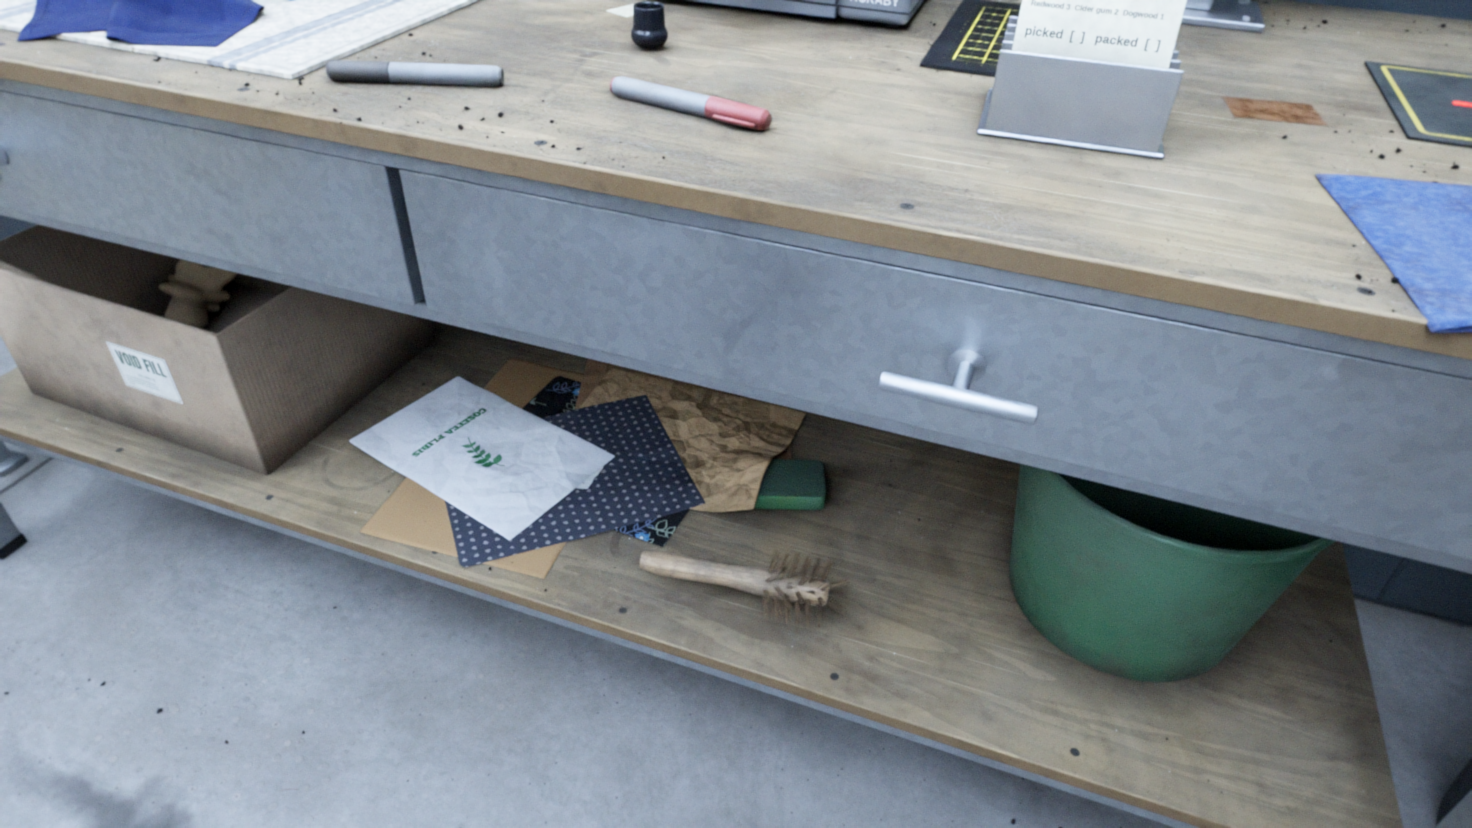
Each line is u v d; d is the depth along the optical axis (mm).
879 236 565
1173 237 552
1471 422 523
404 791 1131
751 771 1165
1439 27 947
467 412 1329
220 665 1267
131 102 722
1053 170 627
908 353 627
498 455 1257
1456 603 1373
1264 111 731
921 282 593
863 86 752
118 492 1528
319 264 780
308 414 1257
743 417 1341
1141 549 861
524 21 870
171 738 1178
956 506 1209
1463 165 655
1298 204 595
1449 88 781
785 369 672
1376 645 1351
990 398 577
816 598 1019
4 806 1101
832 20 903
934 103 725
